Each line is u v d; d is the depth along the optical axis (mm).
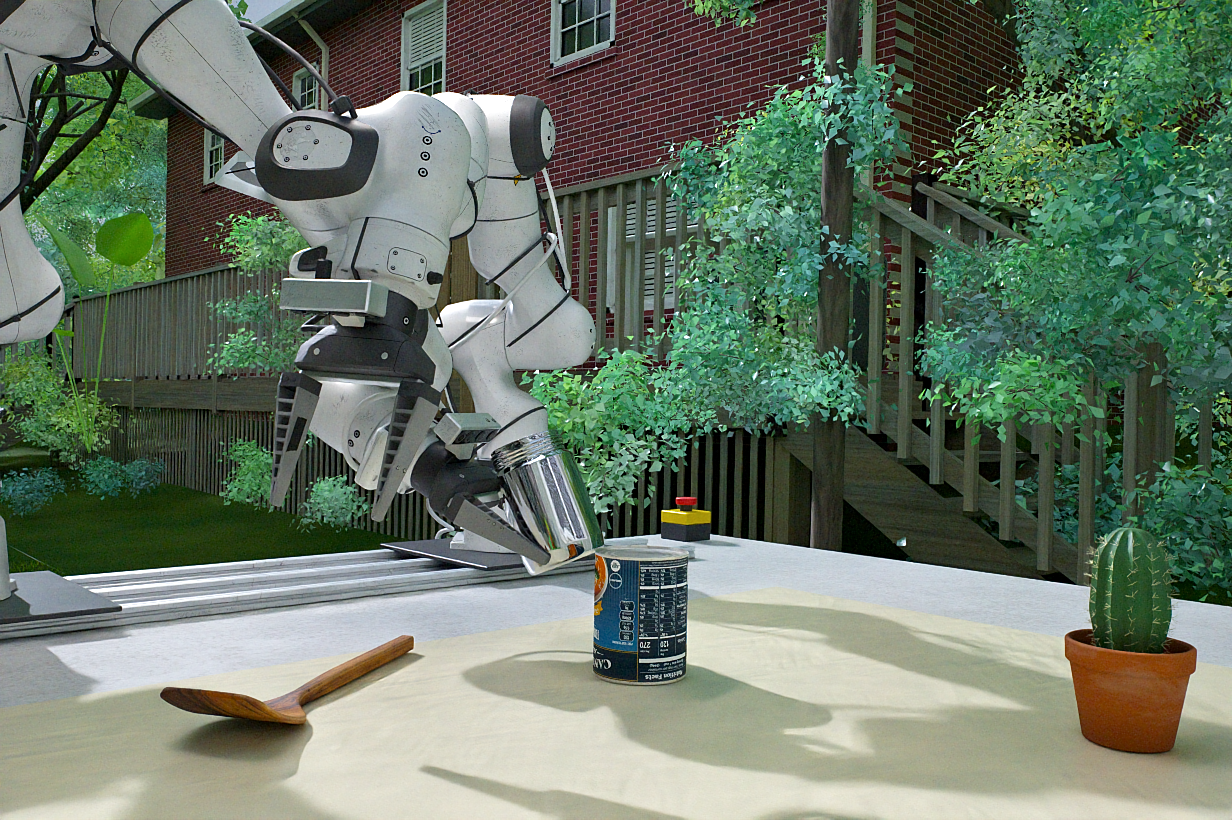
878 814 635
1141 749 758
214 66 975
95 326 11555
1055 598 1412
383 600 1302
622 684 924
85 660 974
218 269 8935
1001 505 3675
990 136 5682
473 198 1259
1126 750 762
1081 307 2424
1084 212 2351
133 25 936
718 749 752
